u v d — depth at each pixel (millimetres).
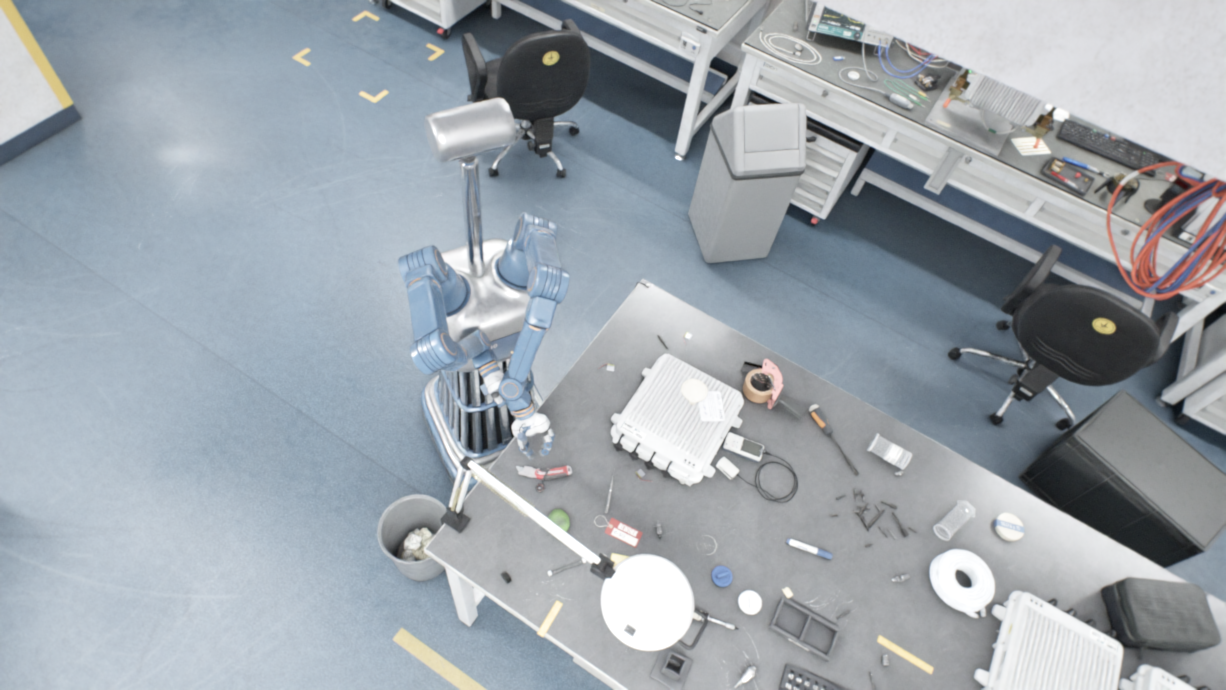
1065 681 1982
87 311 3336
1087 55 967
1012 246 3978
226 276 3517
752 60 3583
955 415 3539
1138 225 3137
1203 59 904
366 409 3224
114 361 3218
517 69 3380
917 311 3863
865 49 3608
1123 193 3116
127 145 3893
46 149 3820
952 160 3382
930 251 4108
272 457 3061
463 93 4396
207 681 2598
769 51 3514
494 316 2298
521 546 2111
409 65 4480
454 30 4709
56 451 2978
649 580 1693
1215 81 913
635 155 4268
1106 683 1986
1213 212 1389
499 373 2217
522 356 2018
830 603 2119
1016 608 2095
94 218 3617
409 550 2817
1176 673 2119
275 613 2741
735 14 3663
